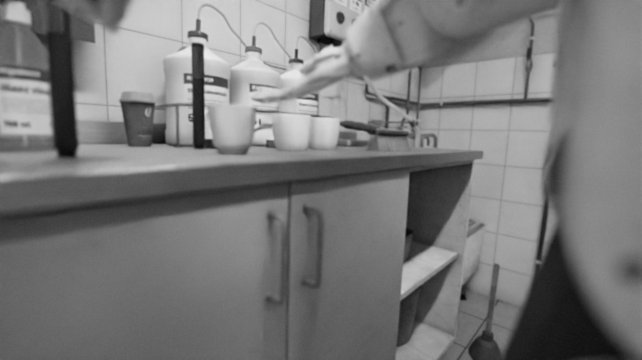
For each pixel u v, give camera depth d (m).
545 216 1.599
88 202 0.277
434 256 1.198
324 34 1.216
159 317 0.347
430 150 1.015
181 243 0.357
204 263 0.382
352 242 0.613
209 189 0.364
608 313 0.119
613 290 0.116
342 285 0.605
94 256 0.294
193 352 0.384
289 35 1.191
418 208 1.350
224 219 0.395
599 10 0.112
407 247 1.121
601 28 0.112
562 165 0.171
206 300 0.389
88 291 0.294
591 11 0.116
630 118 0.109
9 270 0.250
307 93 0.445
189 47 0.792
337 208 0.565
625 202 0.111
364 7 1.327
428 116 2.024
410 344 1.227
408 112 1.833
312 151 0.721
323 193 0.531
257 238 0.438
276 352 0.492
